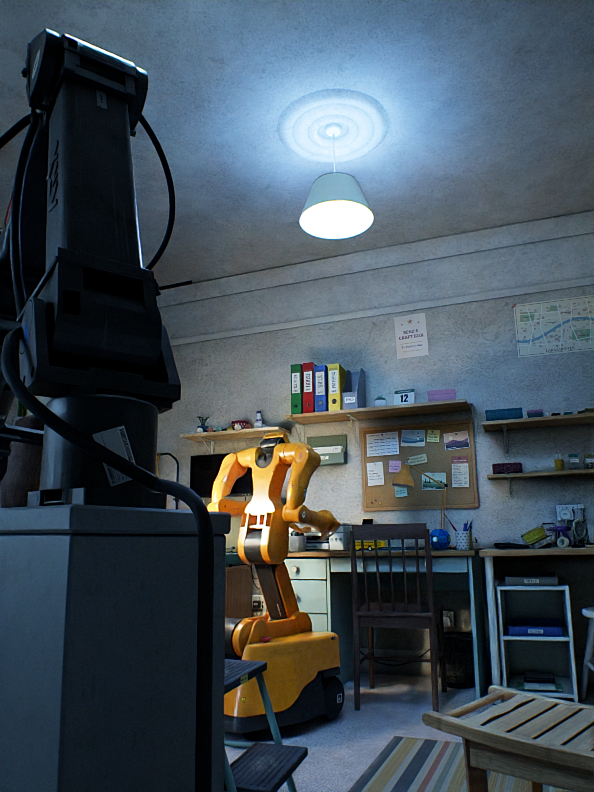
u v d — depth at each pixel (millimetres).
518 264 3781
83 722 238
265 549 2702
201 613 254
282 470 2893
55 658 239
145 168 3149
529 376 3610
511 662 3182
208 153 3035
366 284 4153
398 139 2939
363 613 2895
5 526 275
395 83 2562
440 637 3126
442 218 3687
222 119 2783
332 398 3786
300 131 2834
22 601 260
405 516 3712
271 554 2705
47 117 465
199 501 269
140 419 313
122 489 298
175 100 2651
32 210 569
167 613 284
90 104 431
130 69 475
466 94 2625
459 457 3641
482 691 2960
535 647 3154
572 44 2331
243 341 4429
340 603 3359
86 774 235
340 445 3964
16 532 271
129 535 273
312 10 2186
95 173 396
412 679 3371
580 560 3290
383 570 3131
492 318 3771
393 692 3093
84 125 415
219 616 313
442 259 3982
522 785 1855
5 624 264
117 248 372
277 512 2783
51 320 325
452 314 3875
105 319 332
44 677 241
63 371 303
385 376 3957
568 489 3393
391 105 2699
